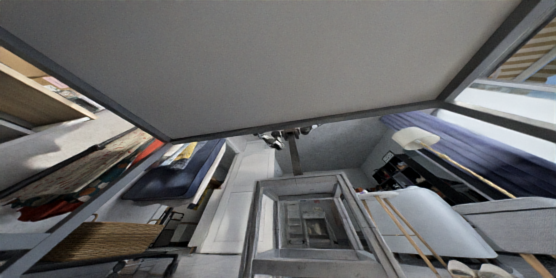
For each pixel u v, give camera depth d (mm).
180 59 380
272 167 2301
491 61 360
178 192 815
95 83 440
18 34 332
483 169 1353
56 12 299
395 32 331
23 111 565
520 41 1282
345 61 386
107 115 910
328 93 474
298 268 333
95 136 834
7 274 268
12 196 481
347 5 291
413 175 2366
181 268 805
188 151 974
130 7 293
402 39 343
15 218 558
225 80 433
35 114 579
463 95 1656
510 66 1741
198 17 307
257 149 3135
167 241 2346
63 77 393
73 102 587
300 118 577
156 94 475
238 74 417
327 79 431
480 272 567
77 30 326
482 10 299
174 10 297
